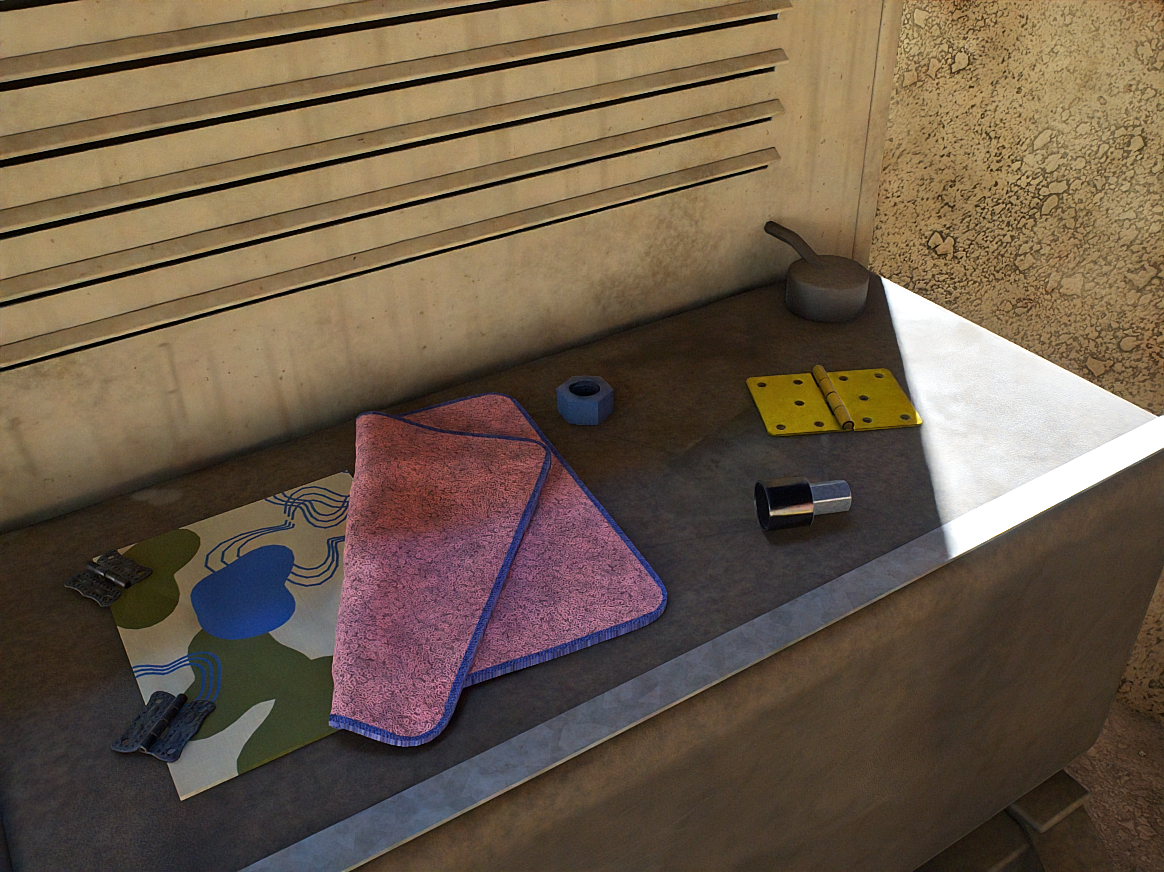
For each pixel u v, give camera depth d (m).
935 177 1.865
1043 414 0.682
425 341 0.719
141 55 0.534
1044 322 1.687
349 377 0.700
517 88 0.666
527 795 0.458
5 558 0.587
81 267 0.572
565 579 0.557
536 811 0.458
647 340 0.774
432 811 0.442
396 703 0.480
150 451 0.649
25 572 0.577
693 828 0.530
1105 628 0.701
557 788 0.463
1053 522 0.603
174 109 0.560
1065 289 1.656
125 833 0.438
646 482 0.632
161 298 0.608
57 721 0.489
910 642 0.559
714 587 0.555
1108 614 0.692
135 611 0.546
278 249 0.632
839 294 0.774
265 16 0.565
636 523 0.600
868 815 0.637
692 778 0.506
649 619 0.532
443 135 0.645
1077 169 1.671
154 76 0.550
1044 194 1.709
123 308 0.599
